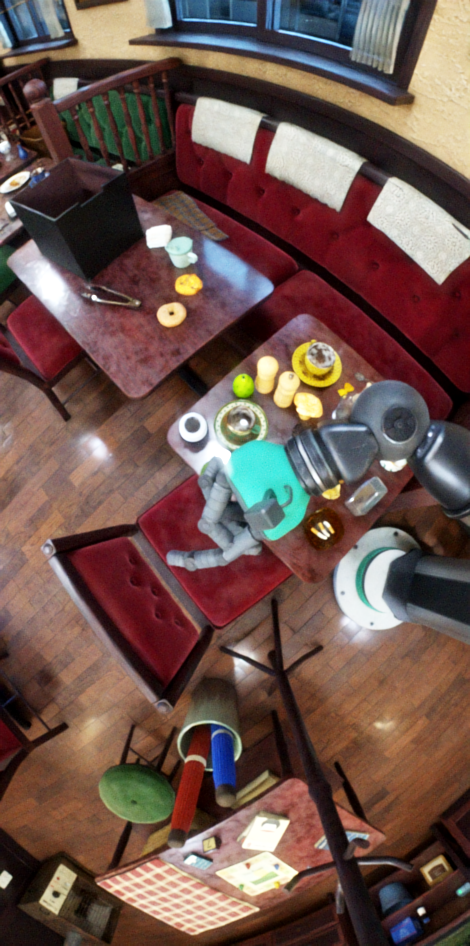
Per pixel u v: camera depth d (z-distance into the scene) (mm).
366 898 200
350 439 259
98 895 1038
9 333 1293
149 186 1266
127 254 991
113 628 681
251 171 992
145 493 1511
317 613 1411
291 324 927
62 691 1373
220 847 750
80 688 1375
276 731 1152
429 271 833
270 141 827
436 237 732
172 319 910
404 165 663
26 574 1465
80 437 1560
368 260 984
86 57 811
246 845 727
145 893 692
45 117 641
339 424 262
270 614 1417
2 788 759
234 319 934
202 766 887
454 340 958
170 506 1093
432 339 1022
